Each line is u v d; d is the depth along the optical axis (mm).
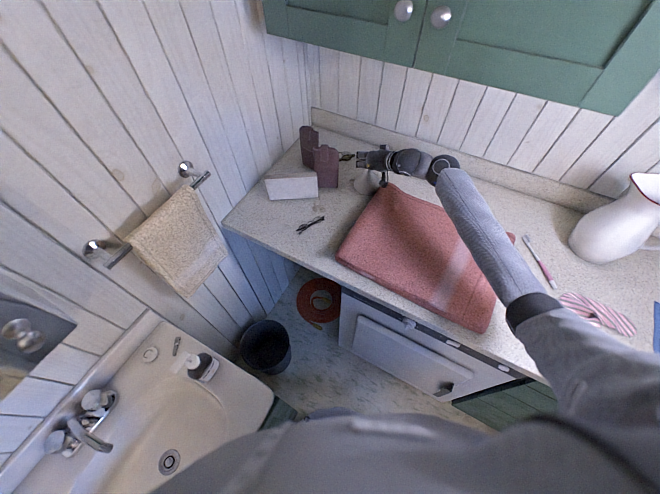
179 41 652
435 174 783
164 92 669
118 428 792
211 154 869
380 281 869
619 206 784
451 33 578
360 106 1143
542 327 481
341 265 920
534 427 171
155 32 607
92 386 799
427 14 574
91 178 606
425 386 1305
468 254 893
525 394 928
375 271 872
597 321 791
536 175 999
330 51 1038
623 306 827
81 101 538
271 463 200
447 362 1008
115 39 546
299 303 1819
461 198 735
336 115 1210
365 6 623
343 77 1088
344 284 904
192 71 708
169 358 877
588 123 828
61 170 554
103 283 726
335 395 1550
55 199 564
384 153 919
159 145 710
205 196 917
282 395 1556
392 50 653
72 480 725
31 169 514
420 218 971
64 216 590
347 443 209
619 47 485
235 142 938
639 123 774
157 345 898
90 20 504
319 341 1703
